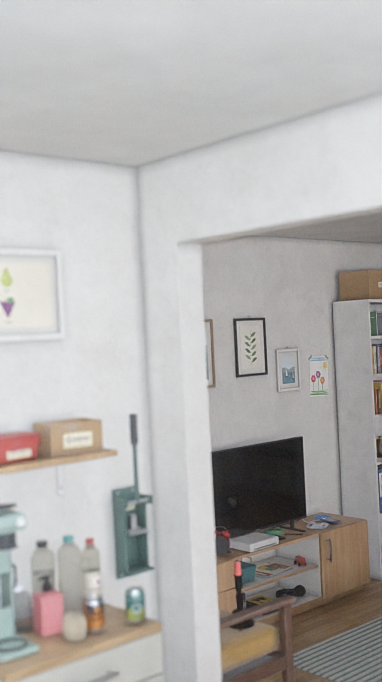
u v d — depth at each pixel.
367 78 2.255
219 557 5.041
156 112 2.493
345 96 2.420
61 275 3.017
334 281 6.356
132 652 2.689
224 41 1.916
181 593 3.178
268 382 5.847
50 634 2.702
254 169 2.802
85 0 1.647
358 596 5.734
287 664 3.944
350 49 2.014
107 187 3.190
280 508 5.563
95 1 1.654
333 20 1.819
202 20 1.782
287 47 1.978
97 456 2.882
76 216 3.093
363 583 5.788
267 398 5.835
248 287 5.744
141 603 2.765
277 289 5.936
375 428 6.078
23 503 2.913
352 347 6.183
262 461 5.464
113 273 3.197
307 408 6.109
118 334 3.204
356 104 2.476
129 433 3.224
